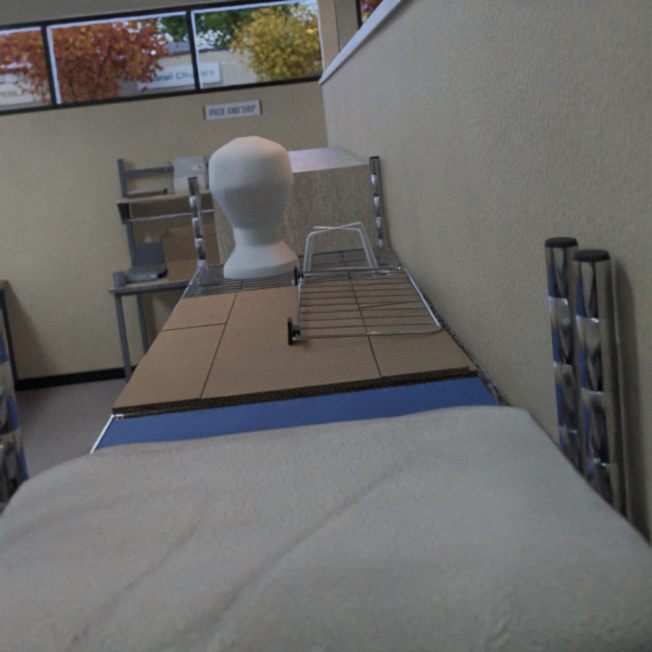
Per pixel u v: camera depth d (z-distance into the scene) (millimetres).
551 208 610
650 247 444
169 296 5918
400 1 1147
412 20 1137
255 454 417
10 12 5624
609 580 280
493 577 283
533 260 673
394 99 1417
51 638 272
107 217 5826
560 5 541
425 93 1099
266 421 737
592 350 491
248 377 863
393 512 342
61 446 4760
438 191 1084
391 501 353
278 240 1578
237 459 413
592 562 287
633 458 503
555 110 576
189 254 5127
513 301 754
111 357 5944
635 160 451
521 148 671
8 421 530
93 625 277
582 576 281
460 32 847
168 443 454
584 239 547
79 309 5889
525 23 622
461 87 872
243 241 1556
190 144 5803
